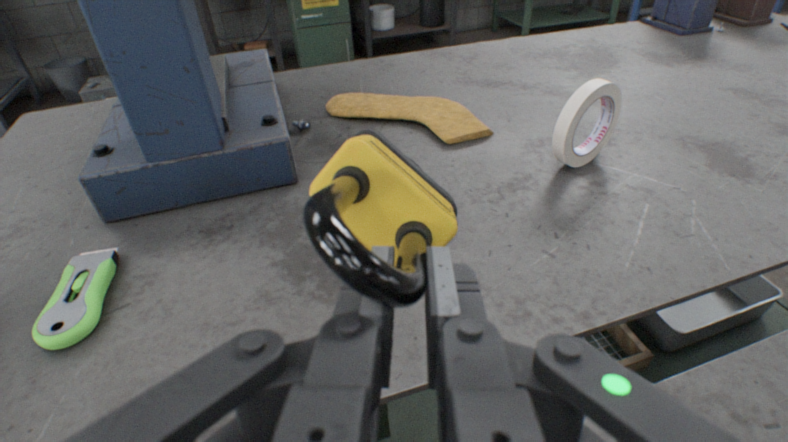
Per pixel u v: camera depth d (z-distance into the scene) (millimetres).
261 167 538
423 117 679
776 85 764
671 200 512
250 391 79
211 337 384
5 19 2944
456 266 125
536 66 871
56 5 2994
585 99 503
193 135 490
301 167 602
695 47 934
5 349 380
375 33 3296
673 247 450
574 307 394
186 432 69
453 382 77
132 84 442
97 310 398
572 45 966
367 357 83
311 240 97
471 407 65
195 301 418
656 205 506
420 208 154
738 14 1060
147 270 454
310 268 447
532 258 446
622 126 661
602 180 550
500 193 536
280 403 85
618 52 921
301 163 611
